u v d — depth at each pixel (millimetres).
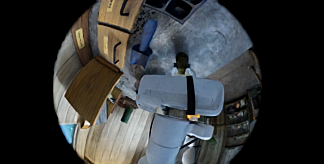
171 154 71
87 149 302
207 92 100
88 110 176
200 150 1371
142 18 110
